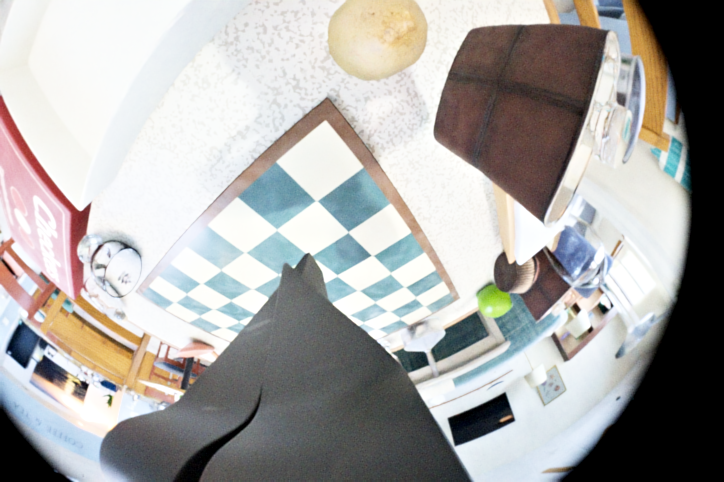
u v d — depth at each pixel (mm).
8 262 1682
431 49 106
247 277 196
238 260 183
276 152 134
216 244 172
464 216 179
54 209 109
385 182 149
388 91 121
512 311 960
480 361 714
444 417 2051
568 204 51
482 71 83
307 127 126
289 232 168
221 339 286
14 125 67
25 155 79
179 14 57
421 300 244
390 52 82
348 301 227
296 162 138
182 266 187
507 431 1102
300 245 176
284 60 110
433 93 122
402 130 135
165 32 60
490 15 88
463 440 1452
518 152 65
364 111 128
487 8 85
